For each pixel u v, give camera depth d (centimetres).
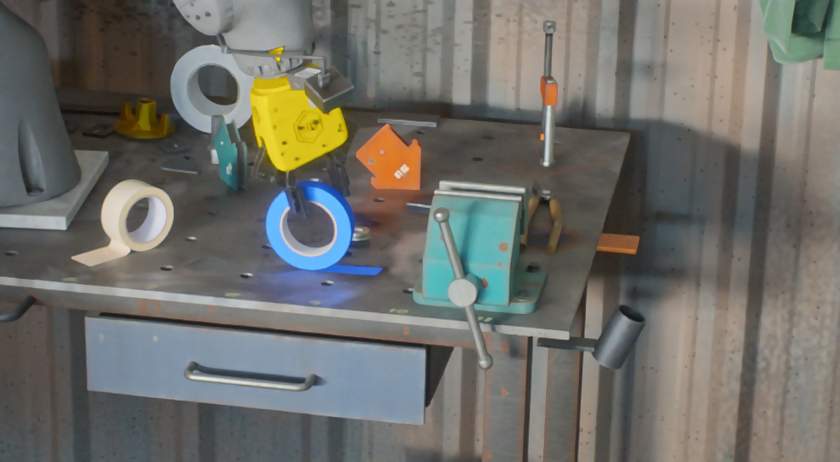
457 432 345.3
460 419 344.5
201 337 249.4
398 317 240.8
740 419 334.9
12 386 363.1
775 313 330.1
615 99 321.0
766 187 322.5
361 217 270.9
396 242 262.9
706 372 335.8
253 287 247.9
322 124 245.6
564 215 273.4
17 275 250.2
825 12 299.7
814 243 325.0
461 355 340.5
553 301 245.6
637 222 329.7
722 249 327.5
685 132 323.2
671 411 339.3
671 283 332.0
